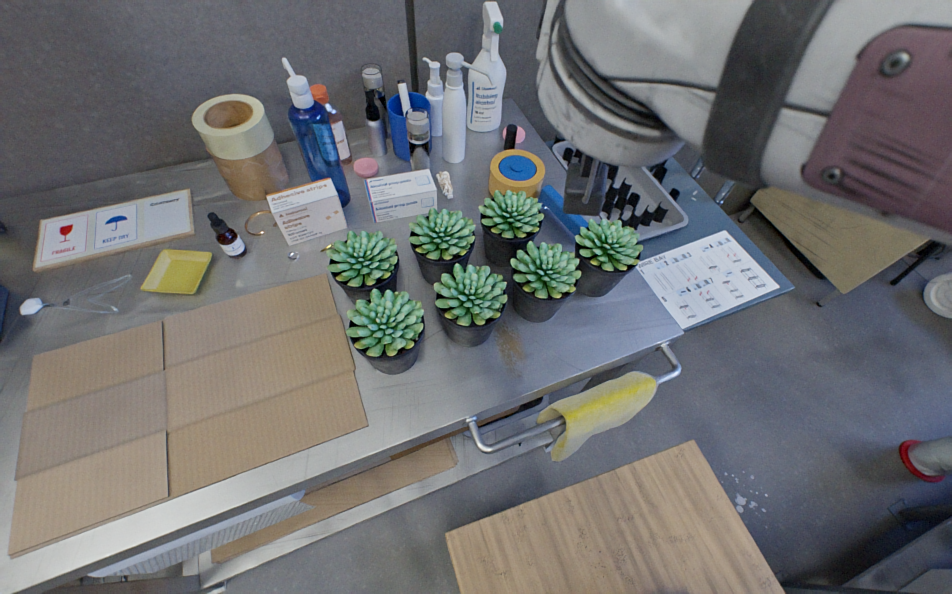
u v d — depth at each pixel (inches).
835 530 53.93
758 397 62.95
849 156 3.42
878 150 3.25
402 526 51.81
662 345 27.36
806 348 67.76
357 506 47.68
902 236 58.35
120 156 31.23
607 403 24.70
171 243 28.90
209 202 31.01
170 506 20.60
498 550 20.53
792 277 75.26
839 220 65.13
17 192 30.58
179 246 28.80
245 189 30.32
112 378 23.49
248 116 29.30
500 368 25.25
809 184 3.80
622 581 20.11
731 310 34.88
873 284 75.32
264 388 23.61
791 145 3.75
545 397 48.23
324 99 28.70
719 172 4.51
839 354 67.48
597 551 20.72
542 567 20.25
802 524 54.11
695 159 61.49
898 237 58.81
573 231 30.03
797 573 51.22
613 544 20.91
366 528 51.51
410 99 32.82
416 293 27.74
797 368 65.80
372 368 24.85
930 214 3.20
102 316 25.77
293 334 25.44
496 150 35.61
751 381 64.26
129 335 24.89
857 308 72.39
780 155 3.87
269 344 25.02
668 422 60.28
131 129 30.03
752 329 69.14
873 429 61.21
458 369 25.08
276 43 29.06
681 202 41.27
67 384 23.19
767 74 3.58
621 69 4.46
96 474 20.92
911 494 56.71
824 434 60.47
